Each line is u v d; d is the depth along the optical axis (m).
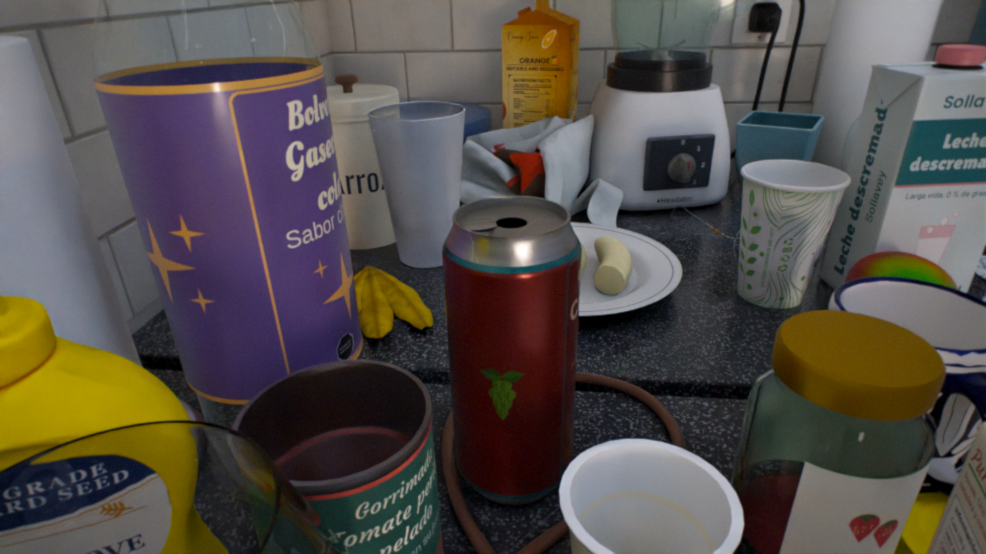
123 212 0.513
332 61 0.953
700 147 0.687
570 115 0.834
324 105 0.273
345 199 0.626
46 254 0.274
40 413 0.173
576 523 0.223
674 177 0.689
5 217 0.256
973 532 0.197
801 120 0.775
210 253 0.257
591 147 0.748
